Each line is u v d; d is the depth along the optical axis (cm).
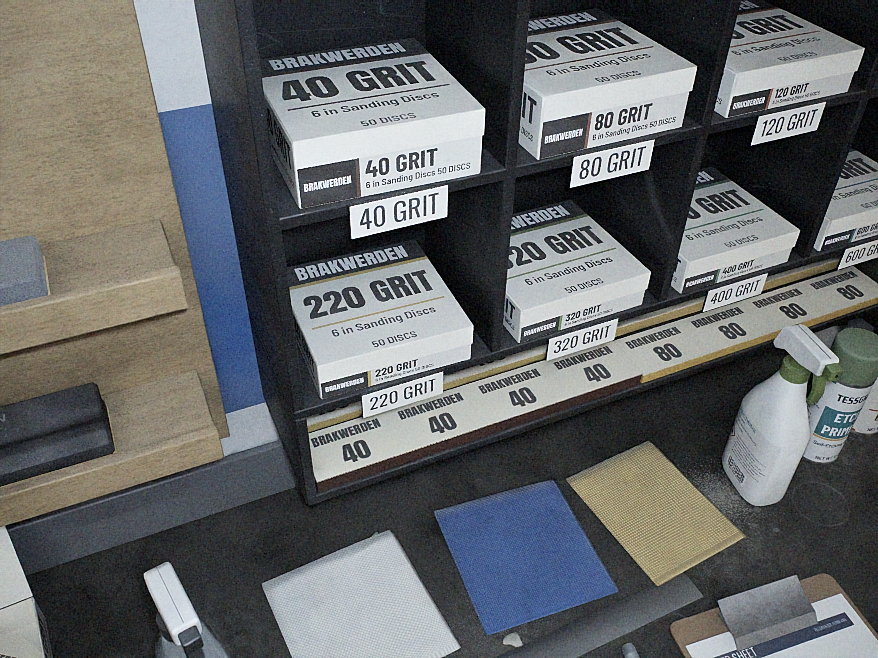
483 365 102.4
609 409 121.8
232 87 63.2
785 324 109.2
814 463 114.2
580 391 98.4
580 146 74.4
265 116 59.6
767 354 131.7
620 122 74.8
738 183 107.0
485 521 105.4
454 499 108.7
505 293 81.6
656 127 77.2
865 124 111.9
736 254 94.1
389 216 69.4
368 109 66.6
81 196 74.4
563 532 104.4
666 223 88.1
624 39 79.1
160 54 71.8
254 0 71.6
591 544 103.2
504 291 81.3
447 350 83.3
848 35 86.0
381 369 81.3
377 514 106.6
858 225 101.2
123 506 98.5
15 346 66.5
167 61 72.4
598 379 100.0
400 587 98.0
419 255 91.3
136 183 75.8
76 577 98.8
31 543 95.8
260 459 103.5
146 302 69.2
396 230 93.7
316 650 91.7
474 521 105.4
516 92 67.5
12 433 77.4
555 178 99.1
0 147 68.8
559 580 98.9
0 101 66.7
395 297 85.5
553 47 77.2
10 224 73.2
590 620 95.1
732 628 93.2
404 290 86.4
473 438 94.5
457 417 94.8
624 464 113.2
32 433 78.0
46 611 95.3
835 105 85.4
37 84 67.1
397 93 69.0
